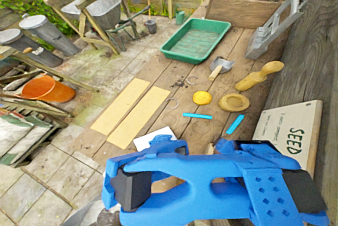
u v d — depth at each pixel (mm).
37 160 1140
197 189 70
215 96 361
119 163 91
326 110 178
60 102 1440
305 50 306
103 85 1498
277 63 236
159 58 462
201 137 309
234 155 88
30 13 1634
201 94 330
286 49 403
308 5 444
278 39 446
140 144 303
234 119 323
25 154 1067
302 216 61
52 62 1669
